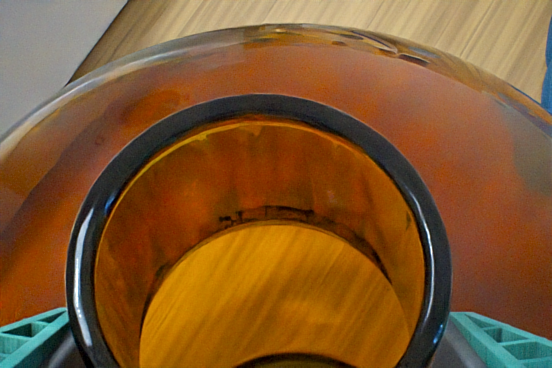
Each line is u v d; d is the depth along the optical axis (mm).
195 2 361
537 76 346
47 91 333
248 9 359
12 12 292
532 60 349
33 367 110
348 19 356
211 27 357
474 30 353
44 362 113
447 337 129
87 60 355
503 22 354
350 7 358
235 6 360
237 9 359
